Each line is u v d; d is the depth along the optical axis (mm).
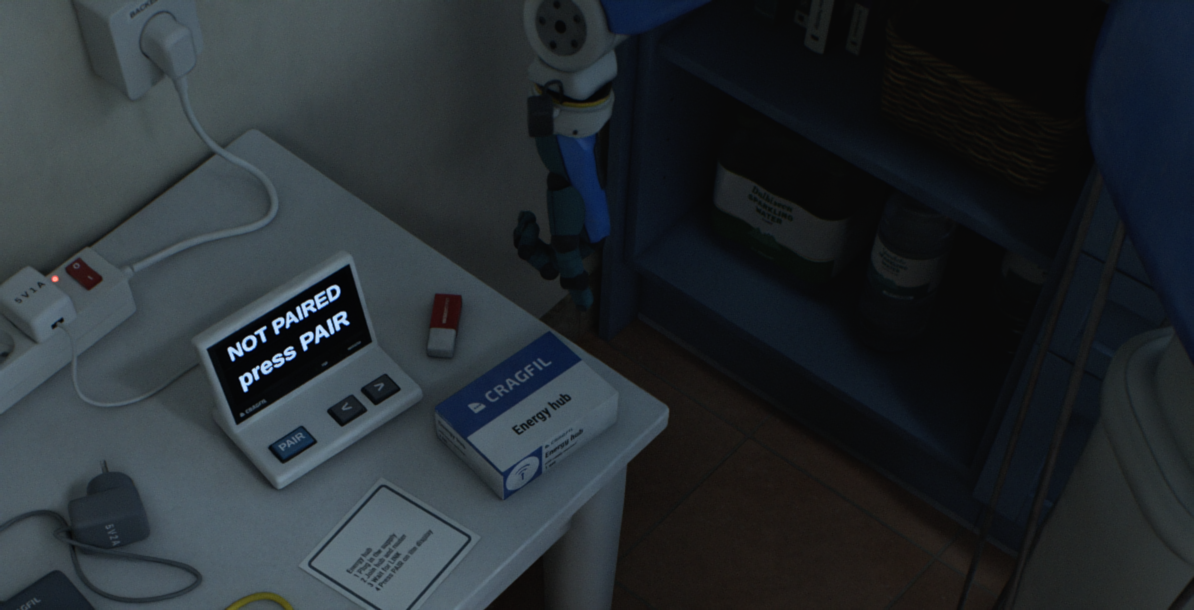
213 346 1273
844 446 2240
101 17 1313
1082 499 1118
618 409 1352
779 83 1875
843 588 2135
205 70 1488
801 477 2227
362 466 1334
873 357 2113
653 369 2334
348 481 1327
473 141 1882
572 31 1194
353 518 1307
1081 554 1131
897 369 2102
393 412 1344
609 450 1331
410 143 1791
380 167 1775
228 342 1279
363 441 1347
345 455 1341
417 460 1335
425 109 1775
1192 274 811
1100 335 1713
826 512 2196
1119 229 909
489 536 1294
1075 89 1834
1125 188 866
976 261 2186
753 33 1918
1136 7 837
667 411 1349
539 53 1221
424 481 1324
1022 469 1921
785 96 1864
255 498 1323
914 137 1821
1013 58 1803
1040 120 1666
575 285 1325
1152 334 1061
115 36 1320
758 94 1868
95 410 1376
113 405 1372
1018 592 1262
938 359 2106
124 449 1354
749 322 2153
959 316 2140
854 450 2231
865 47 1883
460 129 1848
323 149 1683
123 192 1501
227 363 1289
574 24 1190
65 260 1497
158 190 1534
